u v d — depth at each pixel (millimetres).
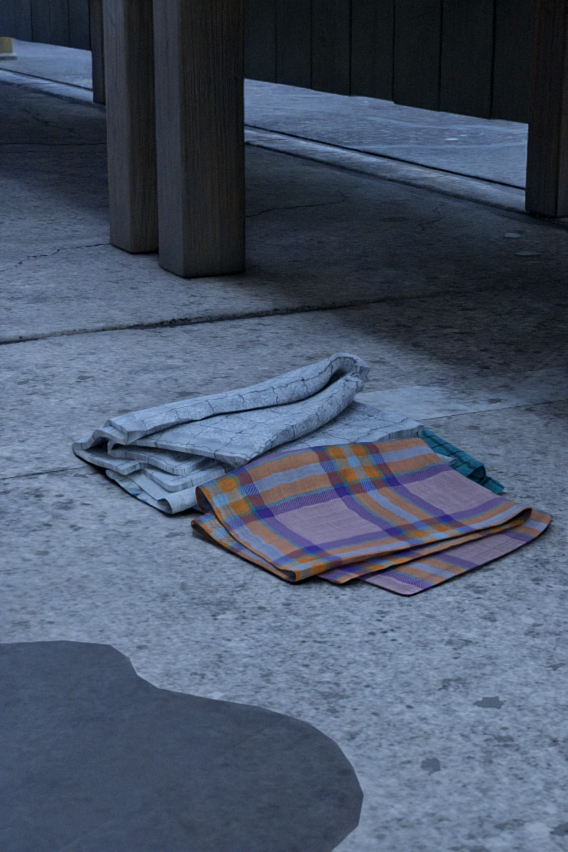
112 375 1259
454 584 845
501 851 596
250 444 967
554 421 1134
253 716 698
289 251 1773
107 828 609
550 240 1836
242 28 1580
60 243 1823
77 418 1144
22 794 634
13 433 1109
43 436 1100
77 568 868
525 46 2112
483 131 2911
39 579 853
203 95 1580
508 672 742
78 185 2267
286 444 996
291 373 1080
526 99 2125
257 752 667
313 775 648
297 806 625
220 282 1610
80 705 708
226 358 1310
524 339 1371
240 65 1588
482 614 807
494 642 774
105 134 2883
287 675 740
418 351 1331
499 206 2089
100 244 1817
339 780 644
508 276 1636
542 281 1614
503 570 864
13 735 682
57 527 929
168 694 719
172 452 997
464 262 1709
